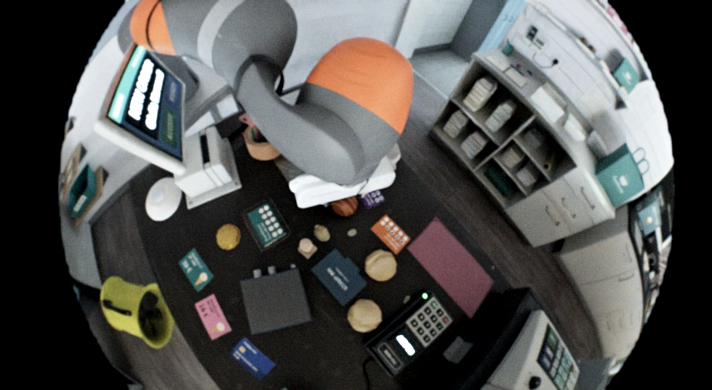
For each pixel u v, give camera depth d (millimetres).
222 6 163
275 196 496
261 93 184
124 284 704
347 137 192
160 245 381
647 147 692
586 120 1121
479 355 347
